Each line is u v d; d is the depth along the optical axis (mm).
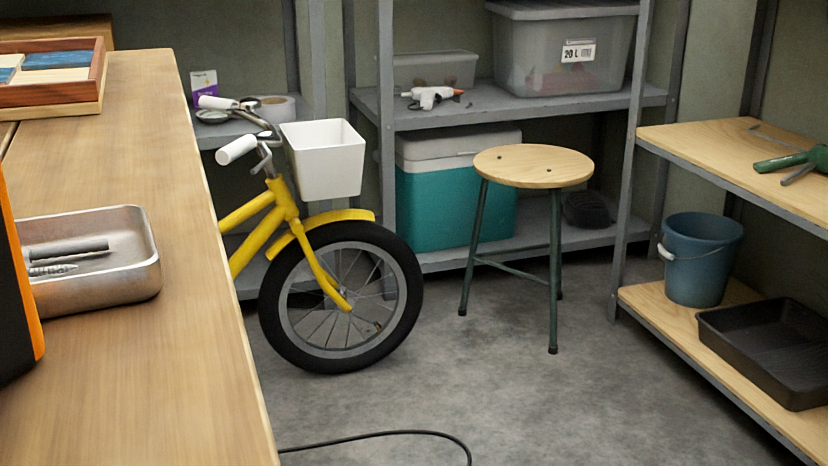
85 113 730
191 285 417
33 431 306
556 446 1687
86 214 456
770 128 1943
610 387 1883
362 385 1898
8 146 663
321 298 2300
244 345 363
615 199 2740
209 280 423
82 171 587
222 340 367
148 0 2163
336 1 2318
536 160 1998
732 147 1805
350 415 1790
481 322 2167
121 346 362
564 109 2226
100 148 638
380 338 1935
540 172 1914
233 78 2312
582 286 2357
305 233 1776
